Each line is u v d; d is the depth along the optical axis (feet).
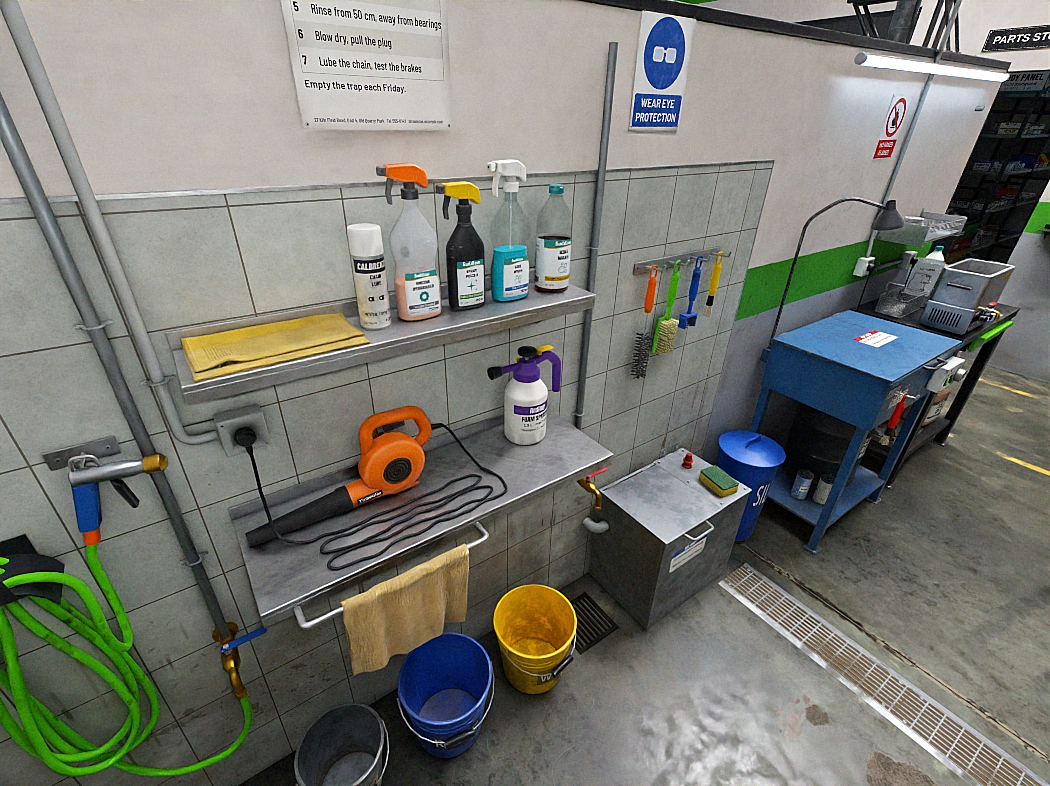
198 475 3.443
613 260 4.895
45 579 2.865
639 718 5.509
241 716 4.563
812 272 7.426
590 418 5.737
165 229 2.785
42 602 3.056
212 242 2.934
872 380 6.311
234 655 3.860
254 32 2.681
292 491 3.895
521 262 3.852
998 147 18.576
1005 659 6.240
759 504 7.466
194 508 3.522
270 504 3.833
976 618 6.734
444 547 5.205
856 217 7.500
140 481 3.248
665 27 4.148
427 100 3.283
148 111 2.572
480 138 3.634
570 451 4.558
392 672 5.564
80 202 2.513
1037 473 9.528
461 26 3.254
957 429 10.807
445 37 3.191
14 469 2.847
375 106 3.122
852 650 6.270
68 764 3.786
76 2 2.294
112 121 2.513
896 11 8.227
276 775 4.982
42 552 3.099
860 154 6.808
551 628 6.131
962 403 9.811
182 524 3.453
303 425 3.733
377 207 3.389
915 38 13.114
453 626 5.868
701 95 4.703
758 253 6.379
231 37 2.637
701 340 6.407
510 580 6.158
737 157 5.368
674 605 6.647
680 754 5.215
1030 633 6.565
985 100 8.379
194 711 4.242
